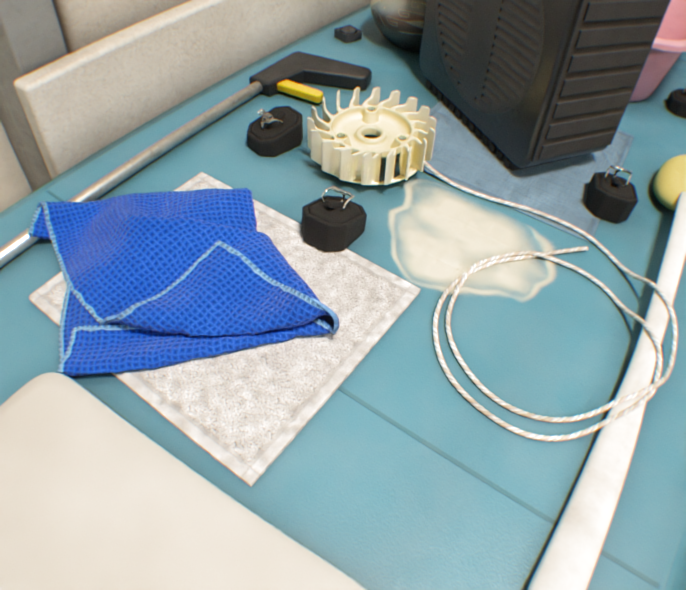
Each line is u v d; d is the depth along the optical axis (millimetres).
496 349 431
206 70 691
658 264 499
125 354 402
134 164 555
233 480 357
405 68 732
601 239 519
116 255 442
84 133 585
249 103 661
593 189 531
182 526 314
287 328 422
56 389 371
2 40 499
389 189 557
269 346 423
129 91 607
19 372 404
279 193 549
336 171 552
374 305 453
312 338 429
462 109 630
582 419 391
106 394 395
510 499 351
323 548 329
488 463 368
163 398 391
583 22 431
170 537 309
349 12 881
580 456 371
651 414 393
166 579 293
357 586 296
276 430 377
